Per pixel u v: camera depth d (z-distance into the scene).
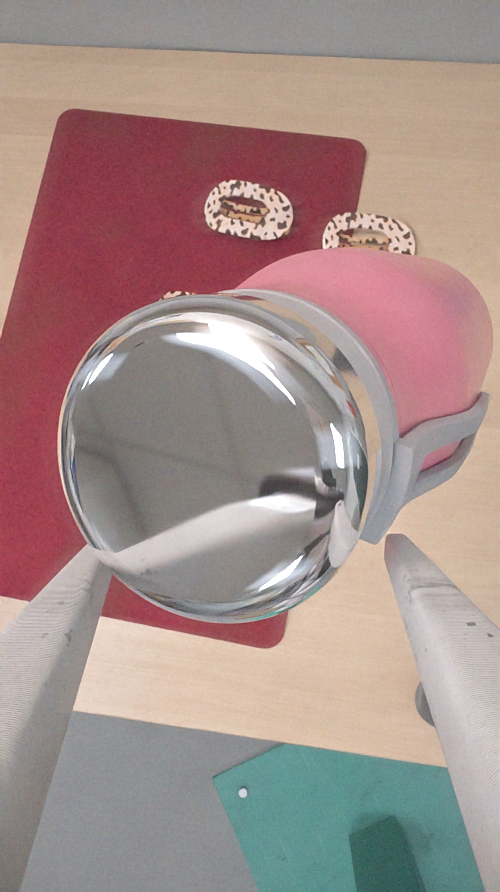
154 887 1.417
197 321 0.099
